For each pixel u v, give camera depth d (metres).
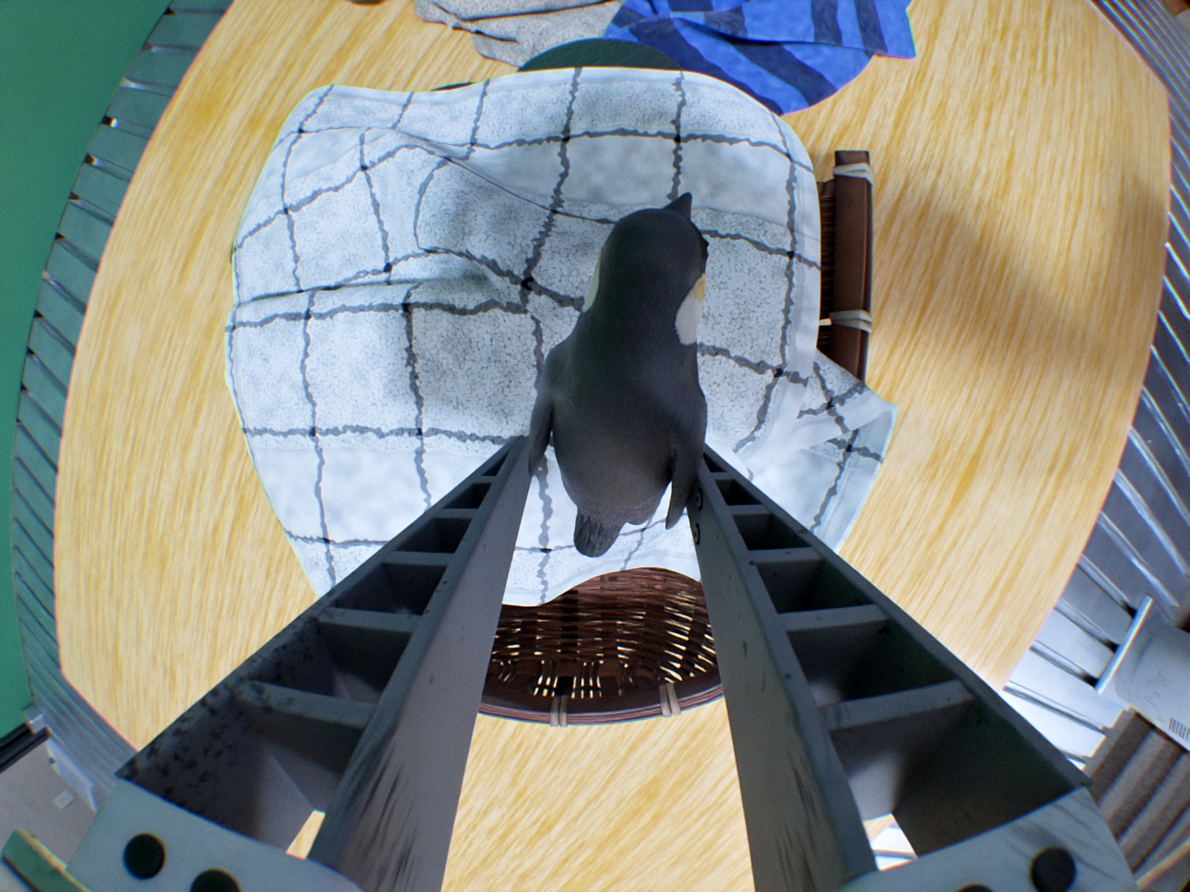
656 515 0.218
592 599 0.269
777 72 0.222
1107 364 0.246
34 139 0.192
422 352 0.175
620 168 0.186
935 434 0.261
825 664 0.053
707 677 0.200
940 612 0.276
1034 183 0.233
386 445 0.187
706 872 0.314
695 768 0.297
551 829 0.311
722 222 0.177
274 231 0.194
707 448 0.109
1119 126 0.213
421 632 0.053
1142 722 1.098
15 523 0.311
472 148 0.202
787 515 0.077
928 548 0.271
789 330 0.175
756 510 0.079
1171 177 0.214
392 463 0.188
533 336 0.176
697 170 0.180
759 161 0.175
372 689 0.058
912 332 0.254
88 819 1.107
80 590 0.309
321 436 0.187
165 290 0.268
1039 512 0.264
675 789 0.301
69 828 0.984
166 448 0.283
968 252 0.245
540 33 0.218
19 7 0.098
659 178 0.183
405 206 0.165
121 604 0.306
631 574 0.268
